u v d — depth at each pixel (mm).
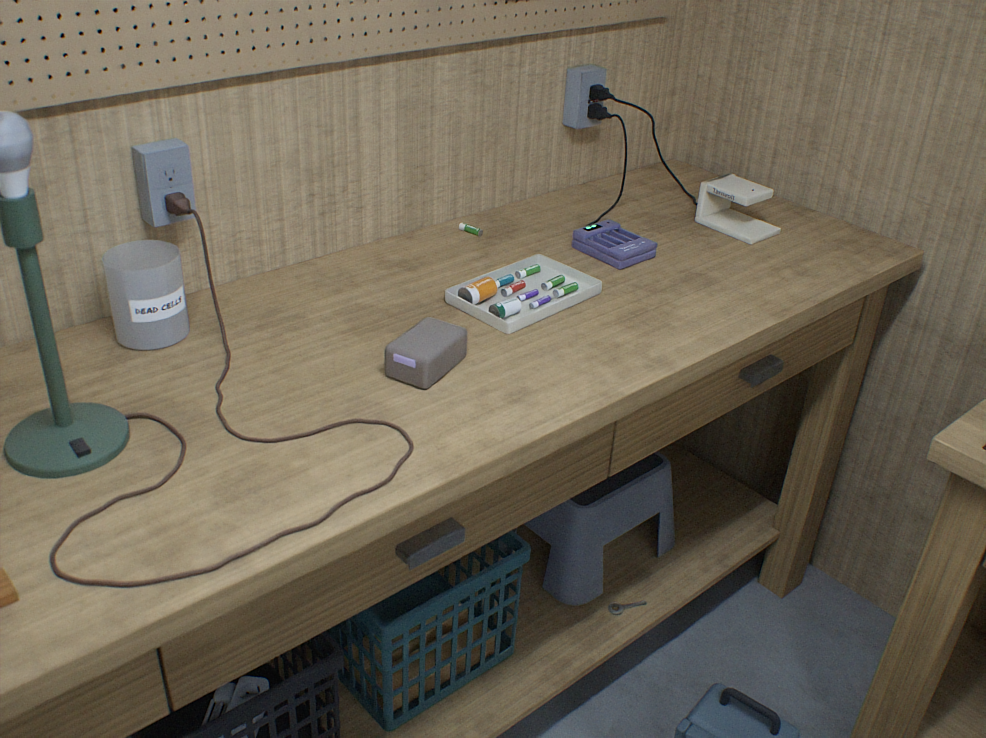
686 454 2449
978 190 1769
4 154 958
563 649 1865
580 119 1918
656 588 2023
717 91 2152
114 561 1000
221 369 1342
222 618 1053
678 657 2091
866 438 2133
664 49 2066
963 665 1864
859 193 1961
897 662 1583
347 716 1704
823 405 1998
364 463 1169
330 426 1226
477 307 1493
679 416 1545
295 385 1315
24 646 894
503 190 1924
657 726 1929
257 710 1393
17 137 959
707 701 1692
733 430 2435
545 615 1942
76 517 1057
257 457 1170
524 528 2173
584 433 1302
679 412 1540
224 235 1544
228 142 1478
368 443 1206
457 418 1263
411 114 1690
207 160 1468
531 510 1373
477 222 1848
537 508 1382
